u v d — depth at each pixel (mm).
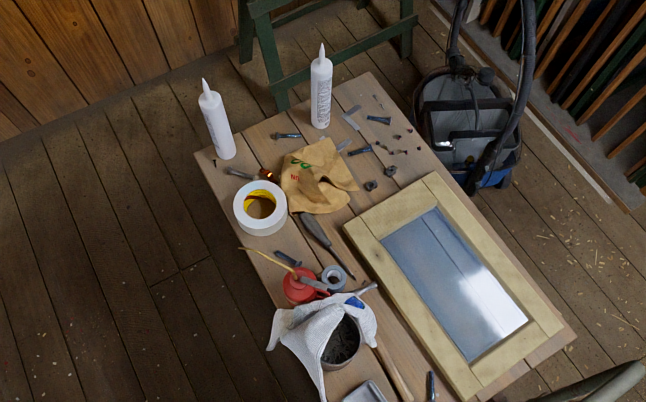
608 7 1832
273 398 1767
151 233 2031
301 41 2494
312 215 1169
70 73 2103
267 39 1945
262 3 1807
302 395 1772
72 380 1780
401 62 2446
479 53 2462
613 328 1895
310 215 1139
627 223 2088
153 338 1850
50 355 1817
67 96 2195
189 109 2302
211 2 2189
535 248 2032
